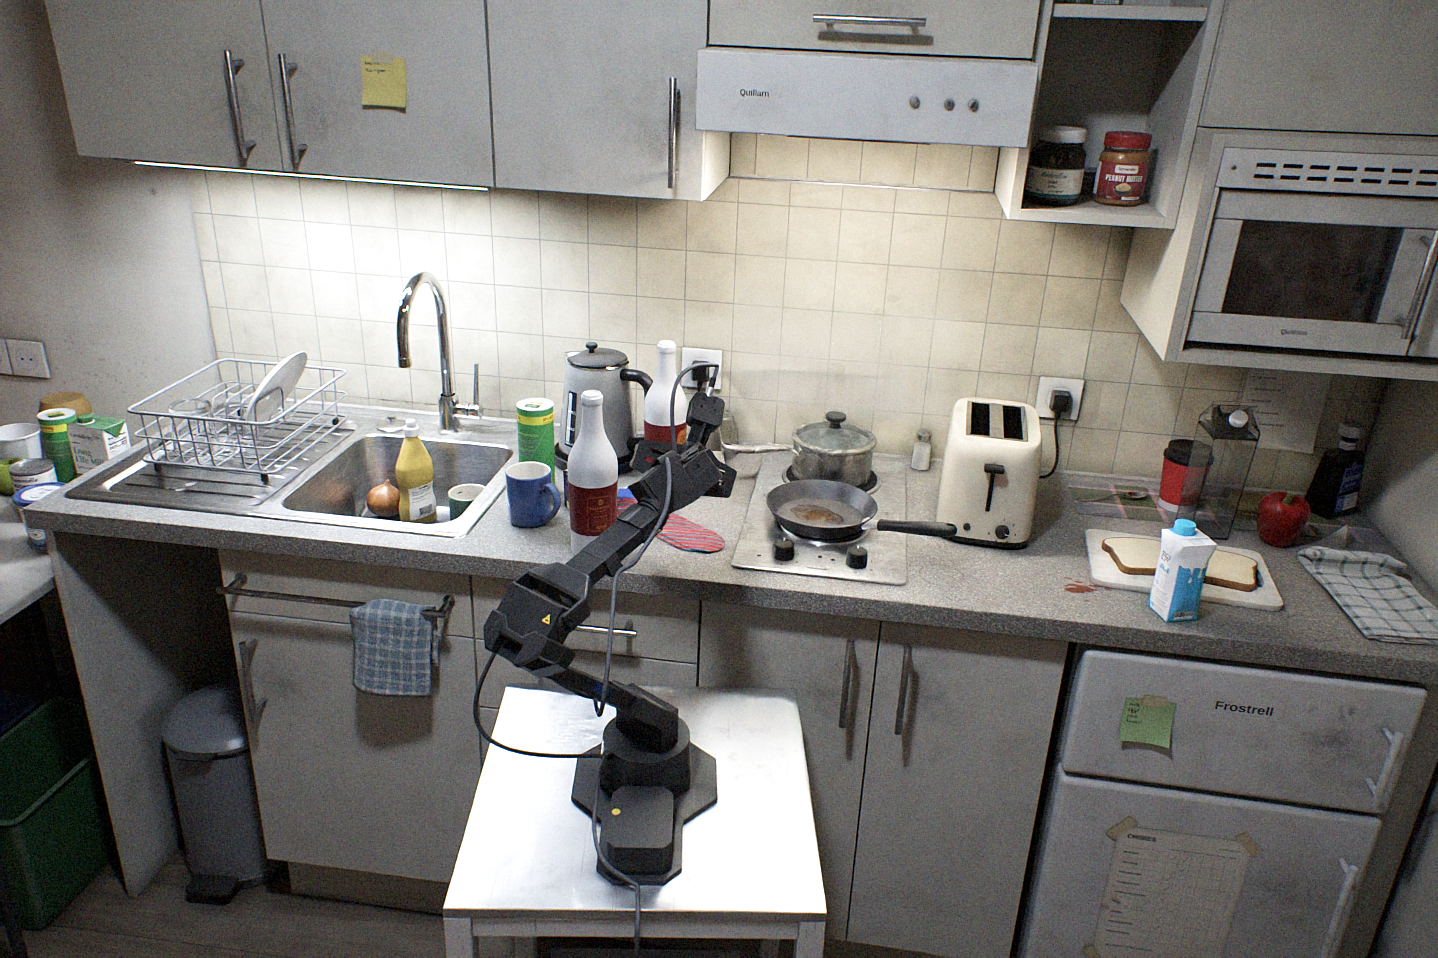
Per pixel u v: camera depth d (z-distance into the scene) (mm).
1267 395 2106
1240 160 1606
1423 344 1681
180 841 2432
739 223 2125
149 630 2246
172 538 1883
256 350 2393
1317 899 1829
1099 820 1833
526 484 1867
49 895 2213
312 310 2335
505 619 1275
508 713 1699
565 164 1828
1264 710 1705
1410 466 1953
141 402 2052
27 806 2378
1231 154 1604
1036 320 2115
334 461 2153
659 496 1384
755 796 1546
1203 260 1678
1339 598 1775
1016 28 1647
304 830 2156
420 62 1798
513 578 1814
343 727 2038
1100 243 2041
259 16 1808
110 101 1904
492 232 2207
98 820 2323
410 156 1862
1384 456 2050
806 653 1825
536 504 1889
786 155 2061
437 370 2348
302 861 2191
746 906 1361
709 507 2013
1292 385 2092
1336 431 2116
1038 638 1748
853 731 1873
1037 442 1859
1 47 2219
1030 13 1636
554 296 2241
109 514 1896
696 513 1987
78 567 2026
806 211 2097
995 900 1971
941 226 2071
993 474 1847
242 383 2309
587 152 1814
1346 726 1696
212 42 1837
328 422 2264
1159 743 1747
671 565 1804
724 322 2209
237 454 2160
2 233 2383
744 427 2294
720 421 1527
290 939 2212
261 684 2025
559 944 2220
